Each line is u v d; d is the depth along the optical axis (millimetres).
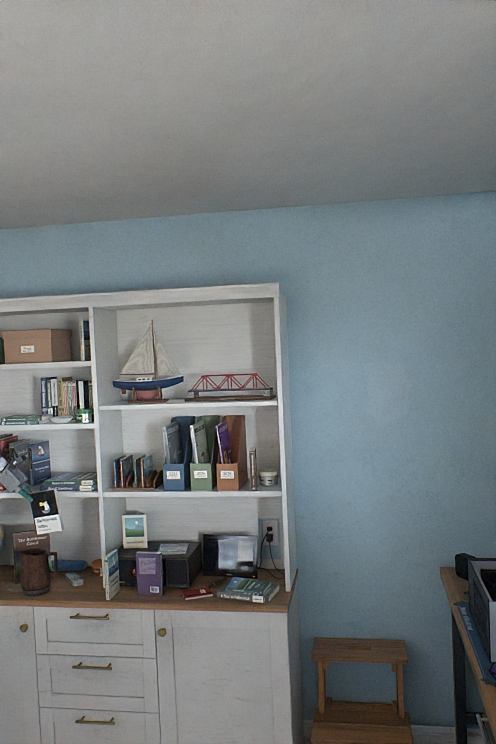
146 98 1636
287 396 2931
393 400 2978
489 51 1449
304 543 3077
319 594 3077
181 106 1700
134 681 2778
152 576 2809
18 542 3024
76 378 3195
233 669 2703
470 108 1809
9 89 1544
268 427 3052
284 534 2780
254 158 2204
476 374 2913
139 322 3129
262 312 3030
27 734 2863
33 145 1966
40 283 3229
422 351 2946
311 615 3088
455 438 2941
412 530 2992
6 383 3257
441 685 3005
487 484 2928
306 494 3064
